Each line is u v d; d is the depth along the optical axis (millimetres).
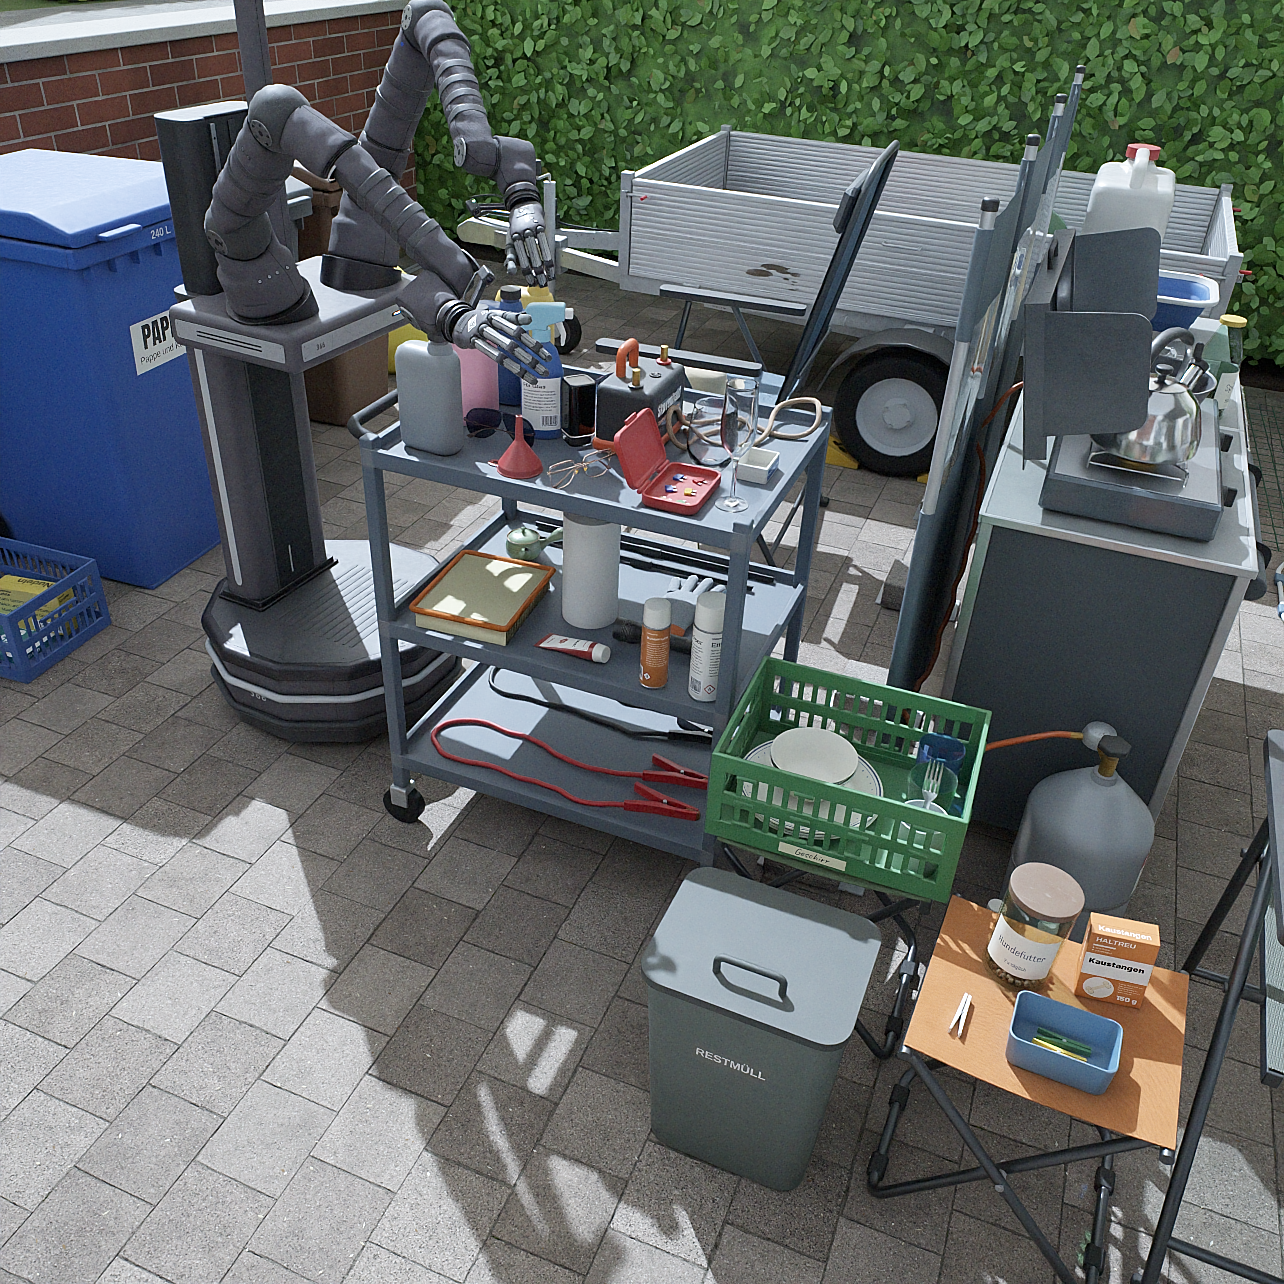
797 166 4895
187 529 3295
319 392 4136
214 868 2354
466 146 1994
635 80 5380
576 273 5923
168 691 2844
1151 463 2028
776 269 4032
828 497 3856
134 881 2315
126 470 2999
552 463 2041
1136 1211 1826
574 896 2334
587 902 2322
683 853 2212
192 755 2645
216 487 2570
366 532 3560
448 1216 1770
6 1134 1850
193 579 3285
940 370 3810
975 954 1715
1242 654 3203
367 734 2667
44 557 3019
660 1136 1876
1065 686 2206
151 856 2375
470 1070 1986
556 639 2200
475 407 2120
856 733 2825
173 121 2145
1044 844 2092
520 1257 1723
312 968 2154
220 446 2498
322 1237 1735
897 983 2185
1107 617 2101
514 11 5458
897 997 2137
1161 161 4770
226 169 1906
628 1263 1722
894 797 1984
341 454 4019
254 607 2701
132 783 2557
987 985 1670
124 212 2730
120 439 2945
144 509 3098
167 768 2604
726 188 5055
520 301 2156
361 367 4172
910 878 1789
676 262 4158
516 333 1646
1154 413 1999
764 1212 1798
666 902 2331
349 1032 2039
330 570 2870
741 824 1858
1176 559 1991
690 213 4048
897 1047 2065
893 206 4830
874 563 3540
